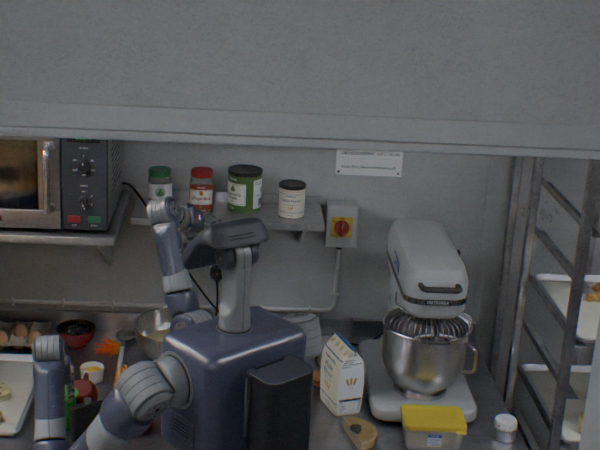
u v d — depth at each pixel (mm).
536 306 3475
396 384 3007
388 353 2920
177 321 2643
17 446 2693
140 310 3402
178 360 2224
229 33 1240
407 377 2891
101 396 2966
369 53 1256
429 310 2805
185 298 2646
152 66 1247
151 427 2820
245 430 2258
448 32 1253
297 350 2316
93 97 1255
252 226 2242
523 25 1256
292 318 2461
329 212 3258
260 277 3388
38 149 2780
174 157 3245
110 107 1258
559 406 2773
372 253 3383
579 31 1262
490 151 1298
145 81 1253
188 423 2238
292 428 2211
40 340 2399
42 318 3359
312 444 2784
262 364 2248
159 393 2153
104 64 1243
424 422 2773
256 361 2233
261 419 2179
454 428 2750
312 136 1283
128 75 1249
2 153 2790
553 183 3339
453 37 1256
